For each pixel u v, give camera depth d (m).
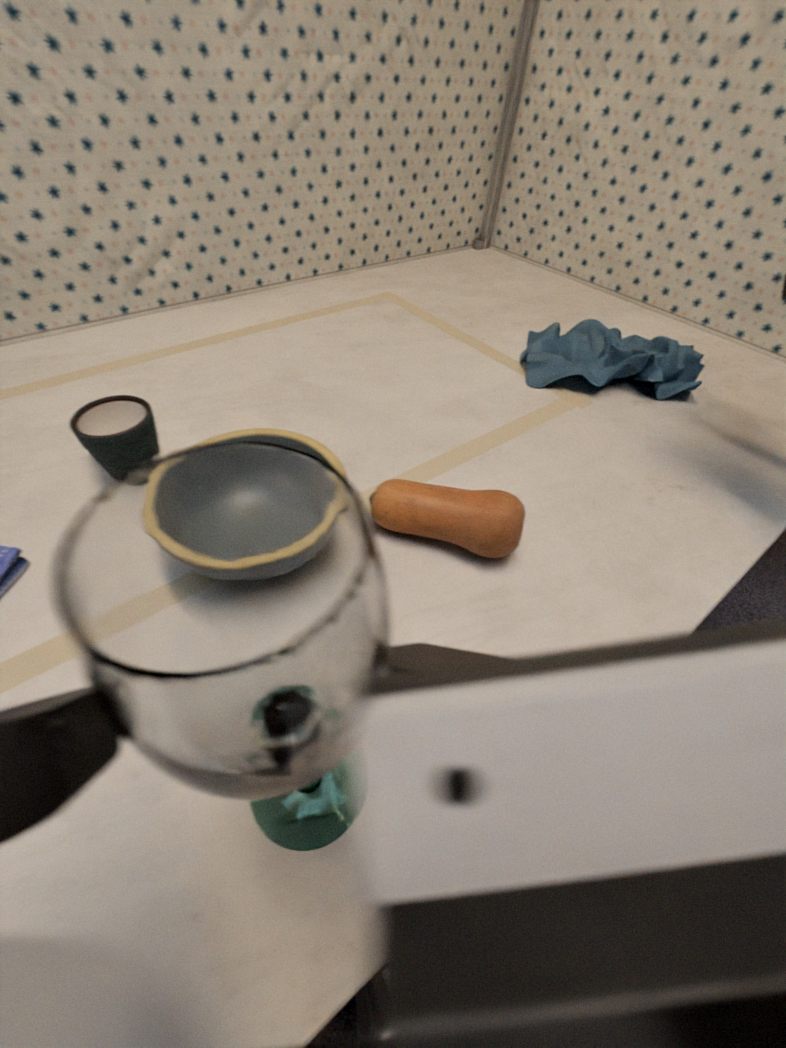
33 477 0.418
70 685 0.286
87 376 0.544
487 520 0.336
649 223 0.723
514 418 0.522
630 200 0.730
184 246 0.645
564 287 0.834
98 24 0.465
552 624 0.333
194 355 0.591
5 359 0.564
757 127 0.578
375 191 0.766
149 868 0.225
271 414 0.505
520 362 0.619
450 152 0.804
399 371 0.586
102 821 0.237
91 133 0.514
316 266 0.787
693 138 0.634
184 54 0.519
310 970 0.202
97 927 0.209
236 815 0.242
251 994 0.196
